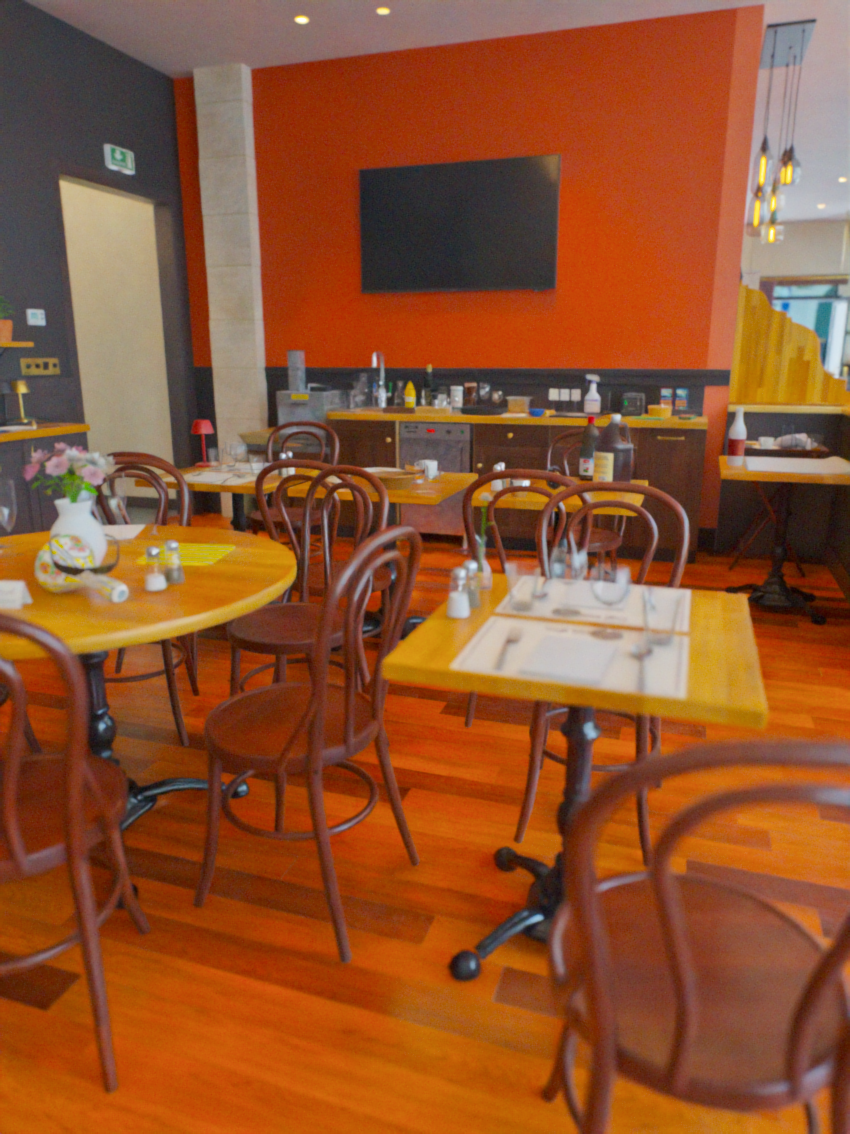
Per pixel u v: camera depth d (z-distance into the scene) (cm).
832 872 203.5
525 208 526.3
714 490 536.1
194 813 229.8
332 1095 142.3
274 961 173.7
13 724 124.7
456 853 211.3
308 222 581.6
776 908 122.5
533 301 544.4
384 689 193.9
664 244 510.2
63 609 173.2
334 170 566.5
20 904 191.7
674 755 76.5
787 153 513.4
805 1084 93.8
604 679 135.7
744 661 143.7
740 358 512.8
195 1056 150.2
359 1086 144.0
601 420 491.6
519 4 464.2
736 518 527.8
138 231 627.3
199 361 637.4
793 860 208.3
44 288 489.0
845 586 435.0
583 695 133.0
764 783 78.0
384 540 162.7
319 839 170.9
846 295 1241.1
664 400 517.5
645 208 508.8
